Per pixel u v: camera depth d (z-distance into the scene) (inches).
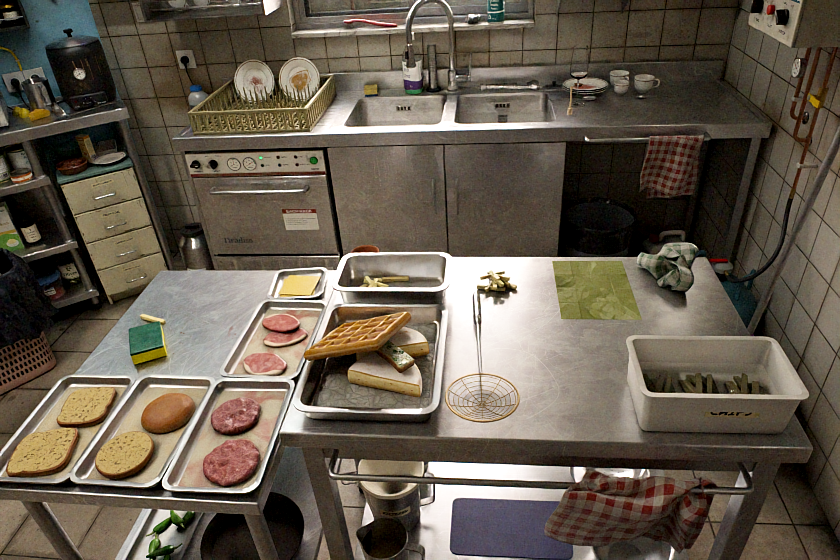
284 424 42.20
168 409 44.67
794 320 80.00
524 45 104.85
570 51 104.65
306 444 41.95
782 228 77.90
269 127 96.00
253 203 100.93
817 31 62.27
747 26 94.45
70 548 47.03
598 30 102.28
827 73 68.11
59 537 45.91
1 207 104.74
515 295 53.55
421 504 63.05
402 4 138.56
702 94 97.83
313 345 45.49
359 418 41.73
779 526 71.19
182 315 56.89
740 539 44.91
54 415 46.32
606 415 41.03
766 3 68.85
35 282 98.10
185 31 109.02
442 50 106.68
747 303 85.27
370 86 108.96
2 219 105.71
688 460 40.89
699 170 111.65
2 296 91.68
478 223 98.43
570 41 103.73
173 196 128.89
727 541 45.21
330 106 104.91
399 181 95.57
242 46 109.60
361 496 78.76
